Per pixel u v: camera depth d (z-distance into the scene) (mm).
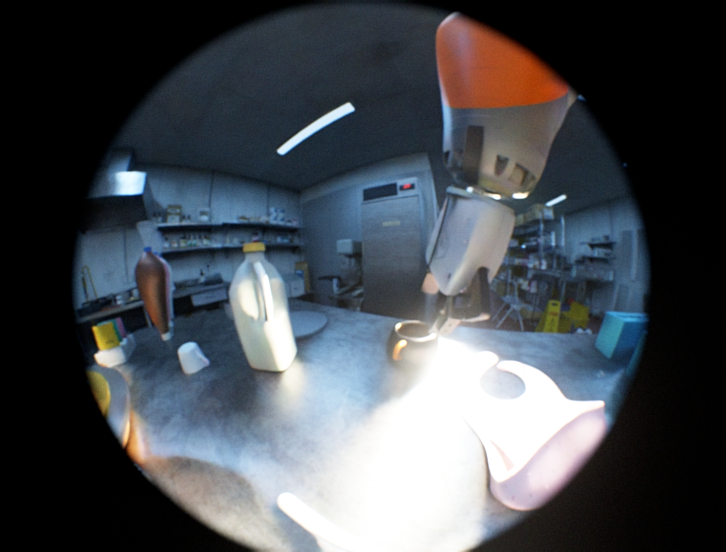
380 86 675
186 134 534
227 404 143
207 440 74
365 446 119
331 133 1339
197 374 178
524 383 145
